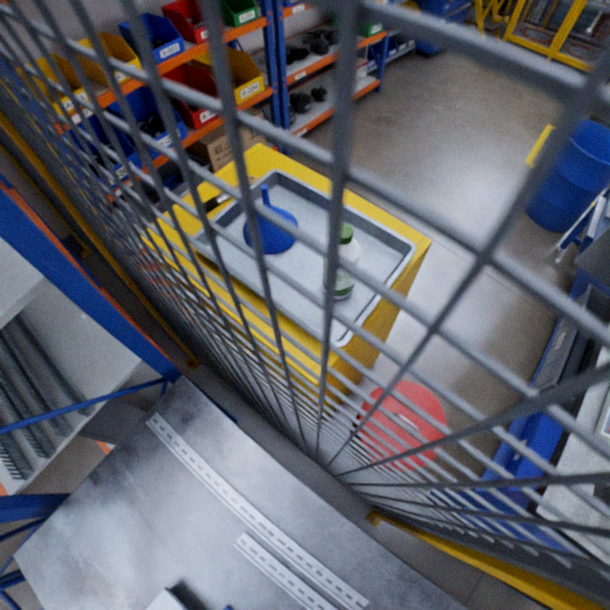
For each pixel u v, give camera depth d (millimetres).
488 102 2750
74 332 792
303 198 901
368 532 1307
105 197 394
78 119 1094
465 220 2064
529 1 3339
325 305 182
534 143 2495
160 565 602
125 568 595
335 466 1022
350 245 634
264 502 670
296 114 2352
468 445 209
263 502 670
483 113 2654
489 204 2137
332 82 2582
